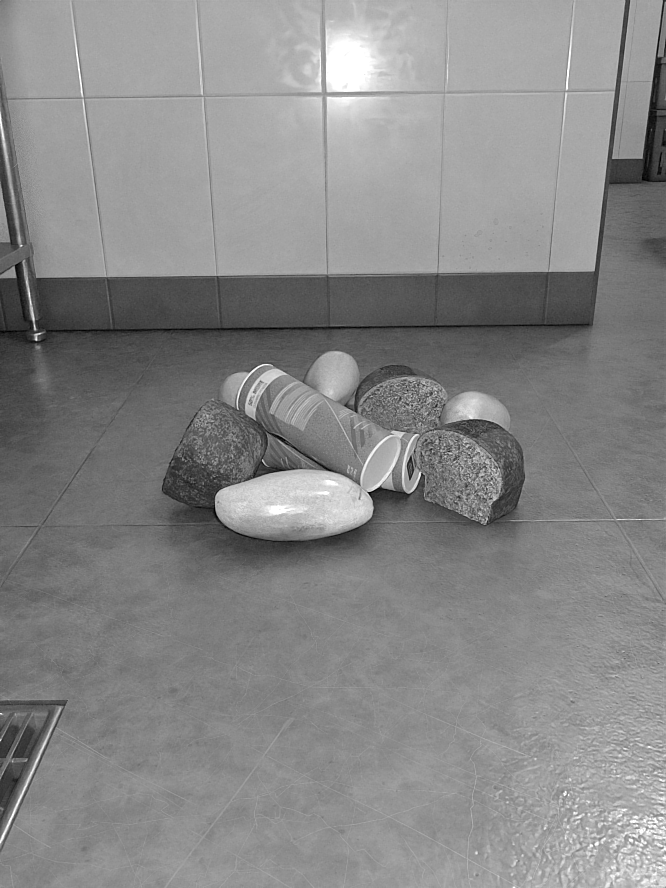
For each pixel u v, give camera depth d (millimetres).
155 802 527
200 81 1360
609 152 1402
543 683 626
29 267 1420
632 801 523
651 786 534
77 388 1245
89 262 1481
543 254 1473
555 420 1105
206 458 831
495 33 1330
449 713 598
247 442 850
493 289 1499
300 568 778
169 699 615
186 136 1395
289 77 1357
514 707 603
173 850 494
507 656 656
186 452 833
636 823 508
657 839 497
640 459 990
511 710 600
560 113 1379
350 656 658
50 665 653
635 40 3310
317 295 1505
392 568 776
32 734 603
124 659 658
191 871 481
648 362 1324
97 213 1447
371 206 1441
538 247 1468
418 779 542
